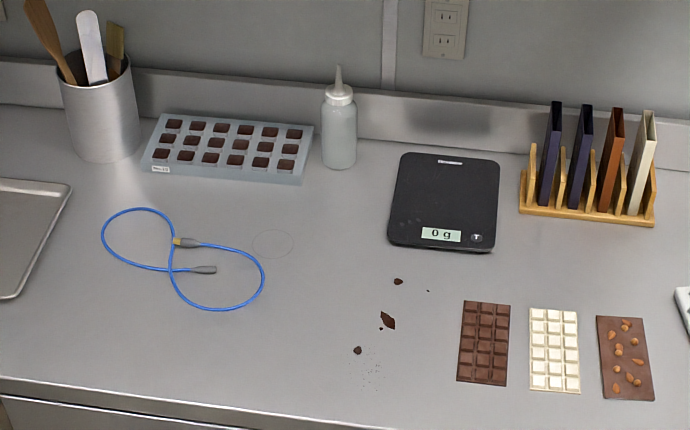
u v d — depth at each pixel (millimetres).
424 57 1677
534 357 1419
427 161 1709
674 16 1552
